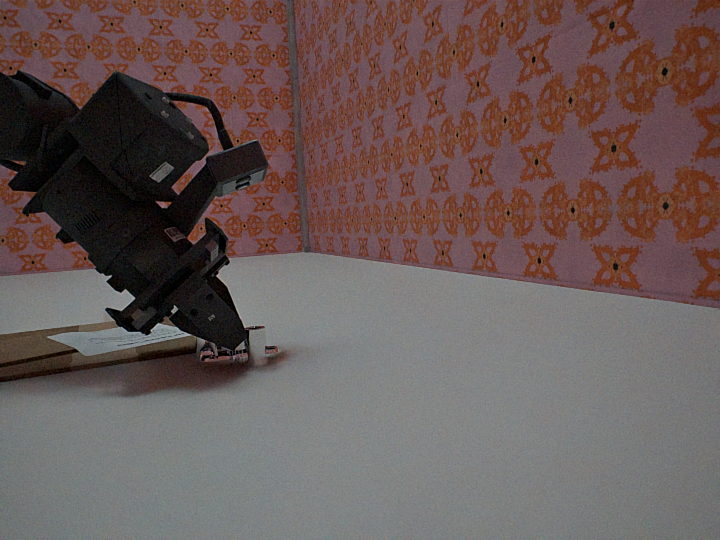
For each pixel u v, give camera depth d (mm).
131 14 1605
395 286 816
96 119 370
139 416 313
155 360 444
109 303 814
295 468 236
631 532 176
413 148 1070
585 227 669
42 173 395
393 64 1119
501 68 794
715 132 508
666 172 559
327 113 1530
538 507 194
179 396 346
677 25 534
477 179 875
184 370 408
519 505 196
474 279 844
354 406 309
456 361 389
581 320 501
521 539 176
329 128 1525
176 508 208
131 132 368
